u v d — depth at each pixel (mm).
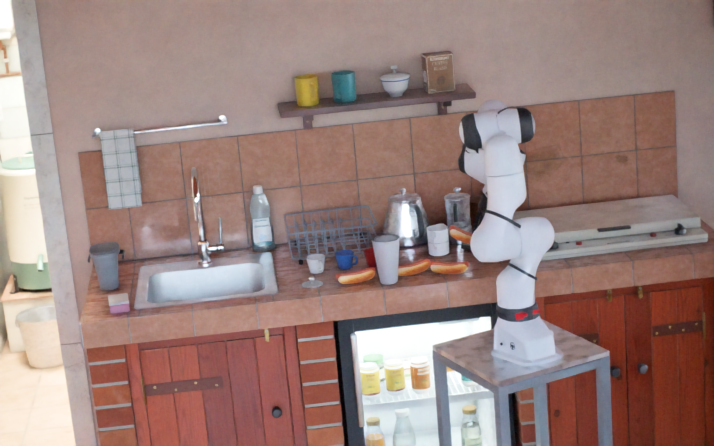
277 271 4990
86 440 5419
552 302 4828
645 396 4947
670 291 4858
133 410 4789
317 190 5259
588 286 4777
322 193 5264
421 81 5204
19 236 7029
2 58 7209
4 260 7477
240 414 4823
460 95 5056
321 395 4813
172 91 5128
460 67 5204
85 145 5147
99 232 5222
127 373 4730
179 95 5134
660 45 5253
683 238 4879
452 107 5239
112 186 5129
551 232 4336
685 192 5405
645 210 5074
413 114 5231
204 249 5108
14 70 7230
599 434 4426
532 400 4893
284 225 5281
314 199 5267
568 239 4921
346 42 5143
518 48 5207
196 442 4834
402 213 5117
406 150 5253
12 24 6933
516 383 4224
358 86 5187
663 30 5240
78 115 5117
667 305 4870
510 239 4282
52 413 6355
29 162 7007
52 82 5079
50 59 5058
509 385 4215
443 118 5236
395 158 5257
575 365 4308
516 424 5005
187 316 4673
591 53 5237
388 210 5155
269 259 5116
